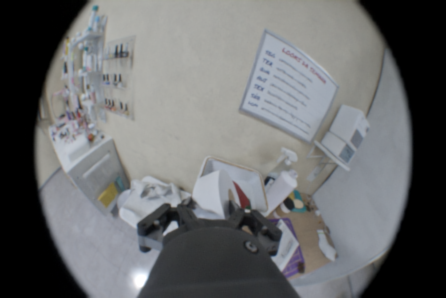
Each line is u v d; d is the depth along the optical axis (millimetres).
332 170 492
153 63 325
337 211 361
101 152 478
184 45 292
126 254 462
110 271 263
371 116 223
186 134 488
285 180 325
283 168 525
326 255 230
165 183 724
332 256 214
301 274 191
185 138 500
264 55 280
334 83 257
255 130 439
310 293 395
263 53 277
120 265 360
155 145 547
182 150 539
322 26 163
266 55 279
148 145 555
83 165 320
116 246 456
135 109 441
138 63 320
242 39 269
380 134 167
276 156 492
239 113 412
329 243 288
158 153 575
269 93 346
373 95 189
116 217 645
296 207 438
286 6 167
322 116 343
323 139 373
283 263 208
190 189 709
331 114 336
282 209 363
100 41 200
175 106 422
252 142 470
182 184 693
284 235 294
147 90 388
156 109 435
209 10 217
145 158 618
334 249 244
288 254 233
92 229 393
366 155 254
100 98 396
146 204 494
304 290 451
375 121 197
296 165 505
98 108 448
